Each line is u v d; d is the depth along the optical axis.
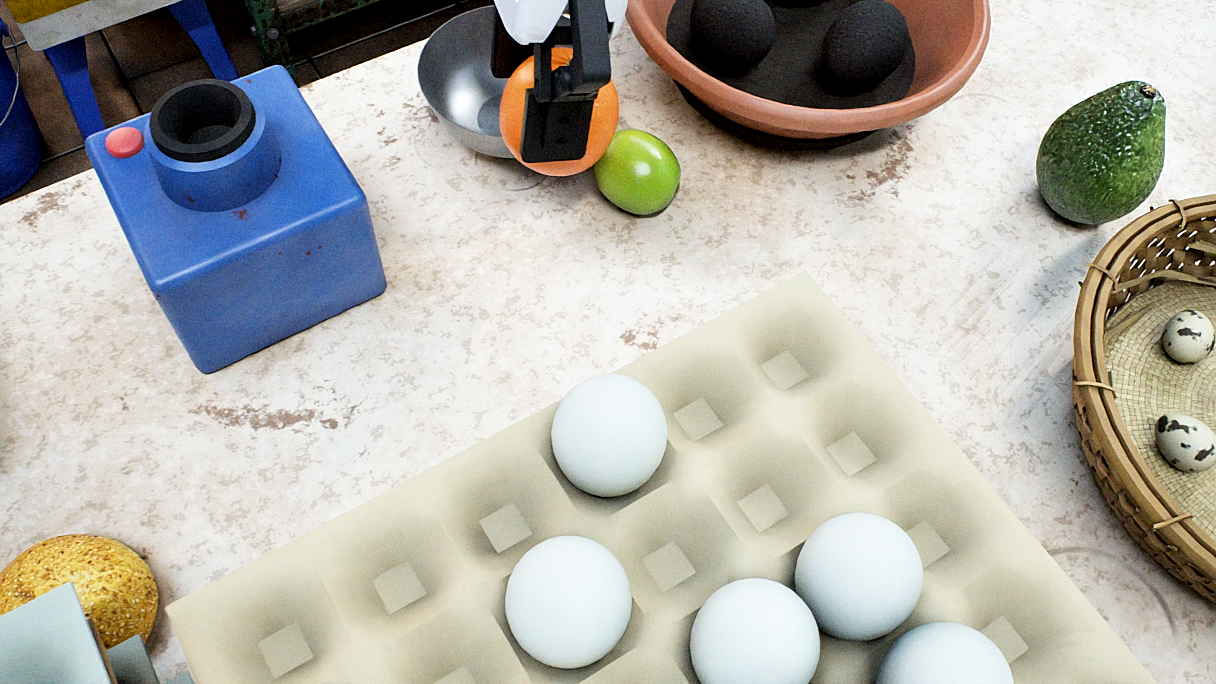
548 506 0.407
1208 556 0.424
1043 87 0.672
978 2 0.610
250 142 0.462
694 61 0.636
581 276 0.571
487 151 0.578
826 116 0.552
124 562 0.445
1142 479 0.443
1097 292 0.495
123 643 0.372
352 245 0.507
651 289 0.569
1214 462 0.476
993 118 0.654
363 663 0.361
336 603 0.375
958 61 0.585
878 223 0.603
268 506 0.490
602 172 0.569
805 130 0.559
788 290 0.459
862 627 0.357
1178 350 0.509
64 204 0.577
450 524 0.397
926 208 0.611
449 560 0.390
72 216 0.573
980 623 0.402
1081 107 0.566
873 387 0.438
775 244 0.590
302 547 0.385
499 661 0.373
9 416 0.507
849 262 0.587
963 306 0.575
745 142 0.630
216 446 0.505
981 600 0.397
